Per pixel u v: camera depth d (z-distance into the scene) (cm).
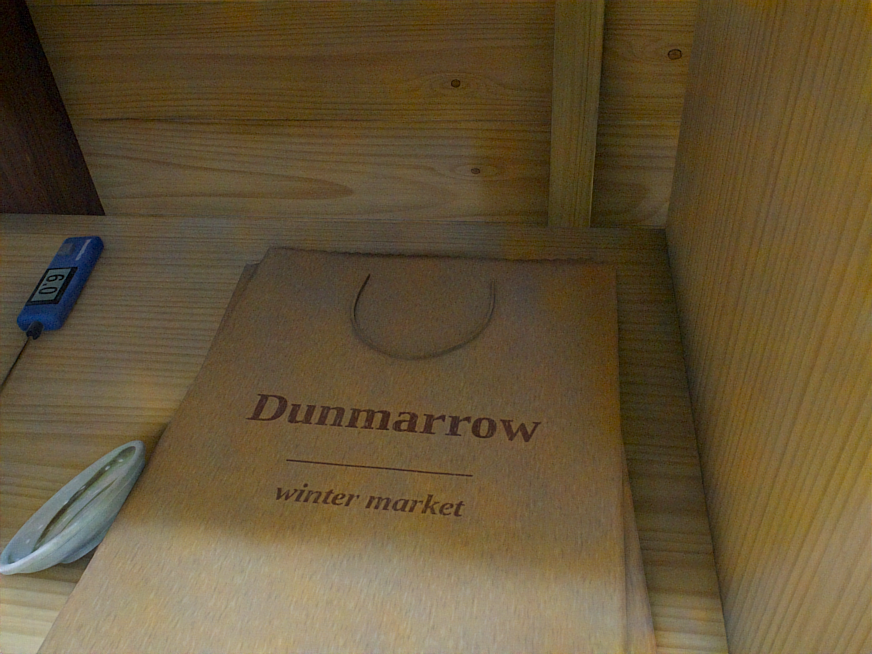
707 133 50.3
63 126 79.8
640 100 71.2
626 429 50.1
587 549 38.0
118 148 82.2
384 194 81.2
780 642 30.6
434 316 52.8
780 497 31.4
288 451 44.1
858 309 24.2
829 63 27.8
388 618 35.8
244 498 41.7
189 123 79.1
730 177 43.0
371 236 69.6
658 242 66.2
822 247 27.7
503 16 68.2
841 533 24.8
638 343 56.5
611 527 38.9
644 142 73.7
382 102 74.8
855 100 25.2
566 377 47.4
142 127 80.2
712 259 47.0
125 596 37.4
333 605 36.5
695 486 46.3
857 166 24.8
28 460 51.1
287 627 35.7
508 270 56.5
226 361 50.4
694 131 55.2
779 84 34.1
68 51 76.0
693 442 49.0
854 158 25.1
